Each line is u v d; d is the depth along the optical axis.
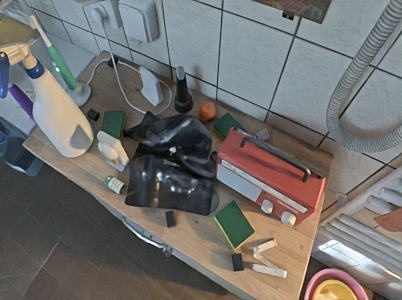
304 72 0.492
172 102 0.698
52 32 0.902
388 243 0.622
